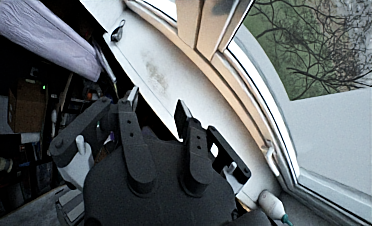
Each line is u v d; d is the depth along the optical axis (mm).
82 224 537
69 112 400
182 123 109
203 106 339
